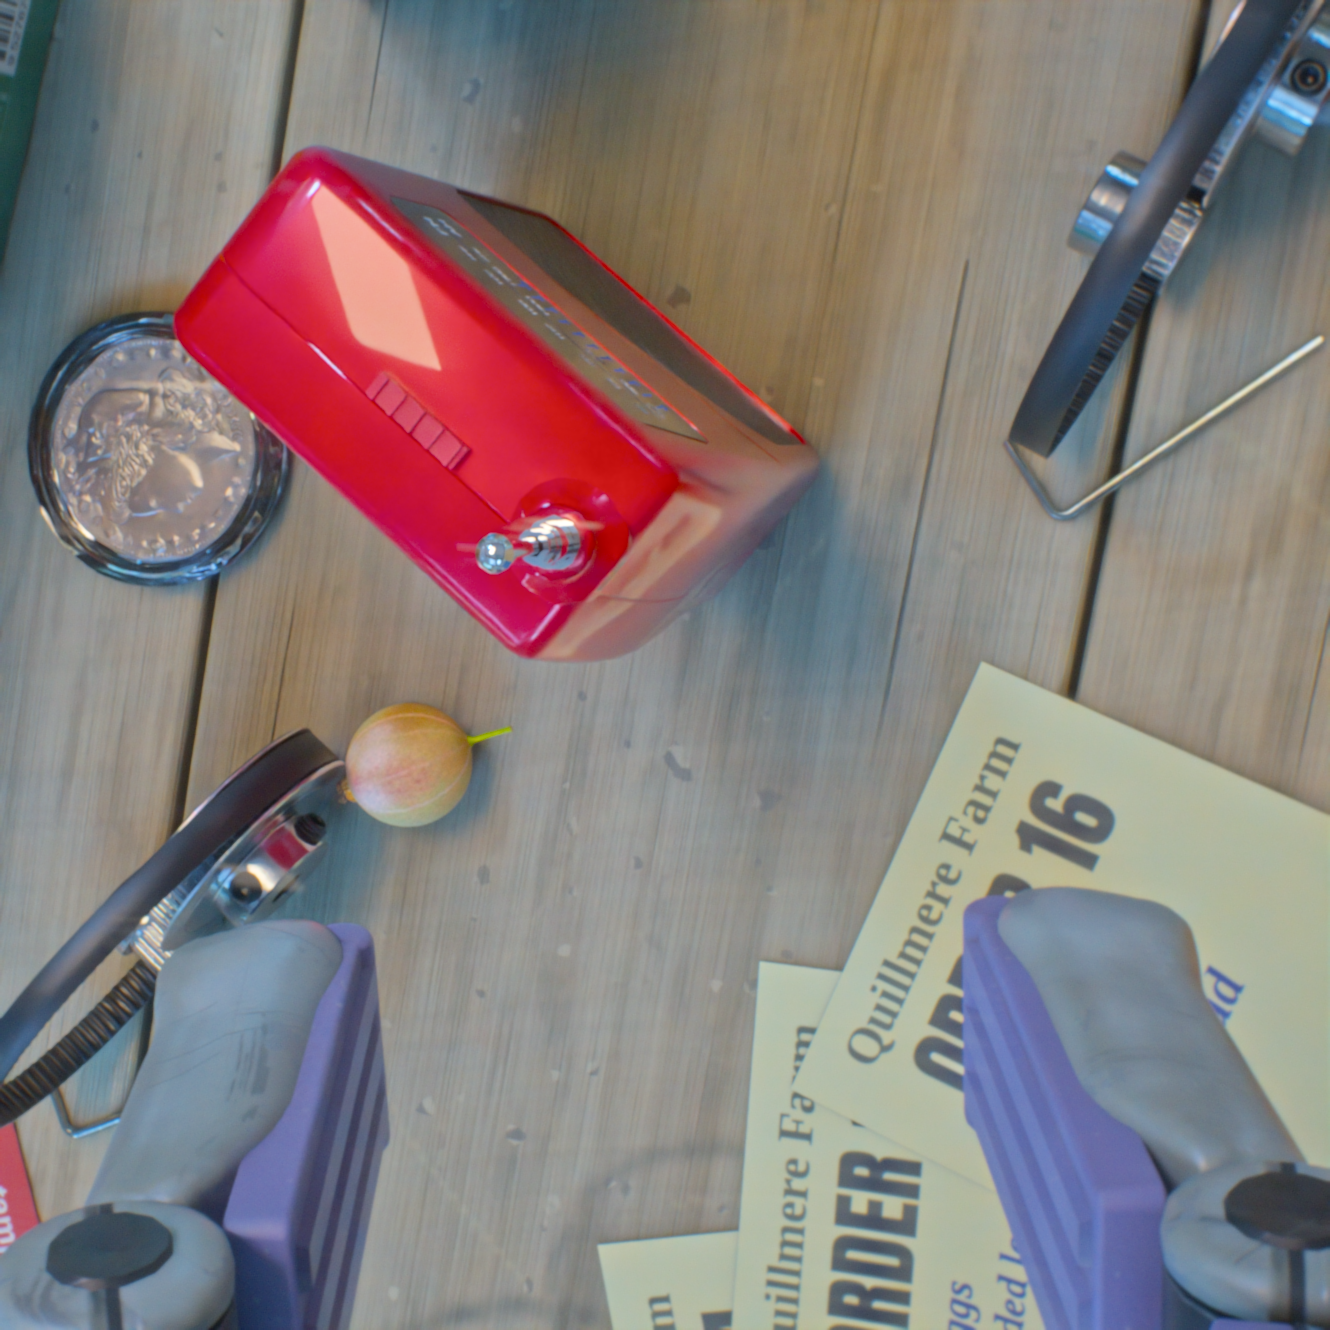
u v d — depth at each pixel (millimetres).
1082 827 384
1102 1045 135
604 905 410
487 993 417
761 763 400
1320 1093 376
